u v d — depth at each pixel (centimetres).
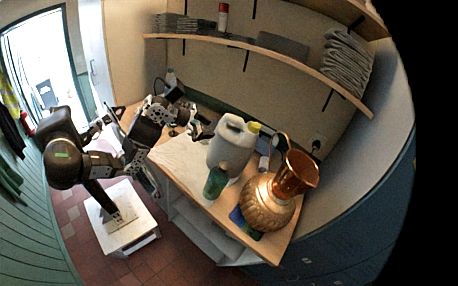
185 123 42.0
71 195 137.6
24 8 46.5
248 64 67.1
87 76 176.1
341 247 17.2
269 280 59.8
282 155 65.6
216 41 47.4
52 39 221.9
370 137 15.6
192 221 88.7
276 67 56.0
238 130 48.4
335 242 19.8
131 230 79.3
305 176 31.8
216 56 79.3
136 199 95.8
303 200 51.8
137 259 98.9
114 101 98.9
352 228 14.6
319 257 25.9
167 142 76.7
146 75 105.4
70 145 30.7
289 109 61.1
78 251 94.1
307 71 28.6
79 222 116.4
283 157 70.4
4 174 52.9
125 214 86.0
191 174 62.2
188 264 97.7
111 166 38.7
